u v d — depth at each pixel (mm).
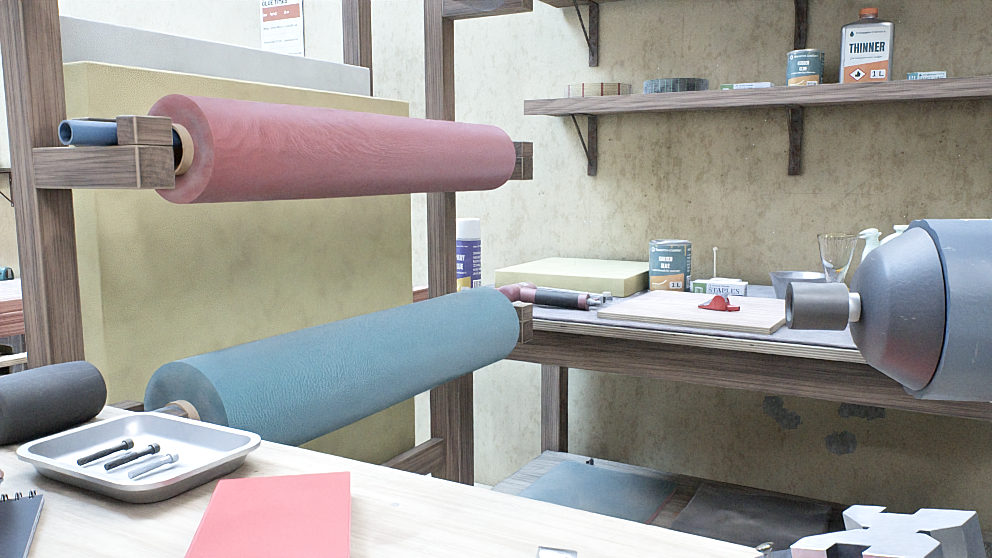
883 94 1807
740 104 1963
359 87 1584
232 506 516
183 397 939
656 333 1608
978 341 218
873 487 2127
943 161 1958
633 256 2379
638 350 1685
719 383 1608
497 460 2703
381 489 588
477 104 2578
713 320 1600
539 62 2454
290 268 1314
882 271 235
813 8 2060
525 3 1498
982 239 225
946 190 1962
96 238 1015
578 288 2037
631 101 2097
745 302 1817
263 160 943
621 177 2368
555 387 2428
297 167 996
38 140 898
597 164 2401
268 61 1371
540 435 2609
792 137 2114
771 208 2170
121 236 1042
